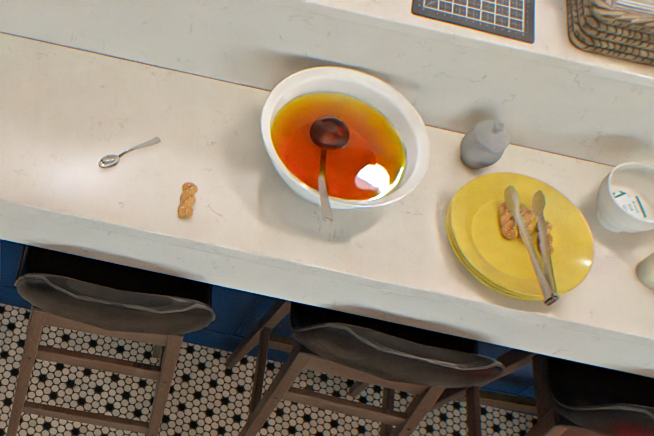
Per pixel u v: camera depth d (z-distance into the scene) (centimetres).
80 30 152.6
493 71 144.3
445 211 151.0
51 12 150.0
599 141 154.3
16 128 148.3
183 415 231.3
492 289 145.6
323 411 236.1
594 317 145.5
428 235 148.6
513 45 137.6
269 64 151.8
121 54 156.0
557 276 144.3
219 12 143.4
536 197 149.1
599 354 153.3
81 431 226.4
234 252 143.9
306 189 137.0
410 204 150.8
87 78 154.3
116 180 146.2
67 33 153.8
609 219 148.6
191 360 238.0
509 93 148.0
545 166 157.5
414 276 144.9
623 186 153.2
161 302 148.3
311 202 144.5
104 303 148.1
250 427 196.5
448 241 148.5
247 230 145.0
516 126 154.6
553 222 149.6
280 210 147.4
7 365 231.6
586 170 158.1
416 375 155.3
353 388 234.6
